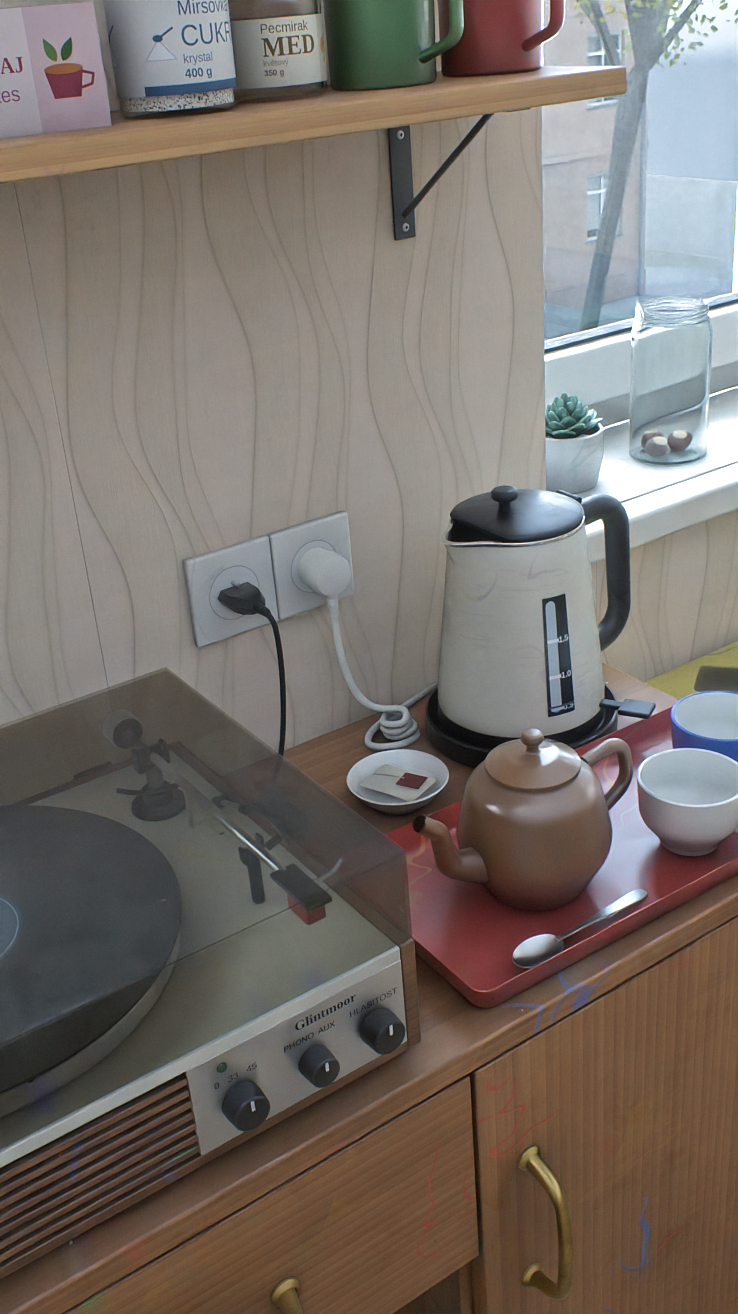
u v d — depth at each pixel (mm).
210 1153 788
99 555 1079
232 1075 777
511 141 1172
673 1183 1100
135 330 1030
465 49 998
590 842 961
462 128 1138
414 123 903
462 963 950
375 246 1129
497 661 1144
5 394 988
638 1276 1120
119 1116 736
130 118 879
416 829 938
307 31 904
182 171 1007
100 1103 725
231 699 1206
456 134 1137
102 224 986
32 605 1060
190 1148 779
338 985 802
